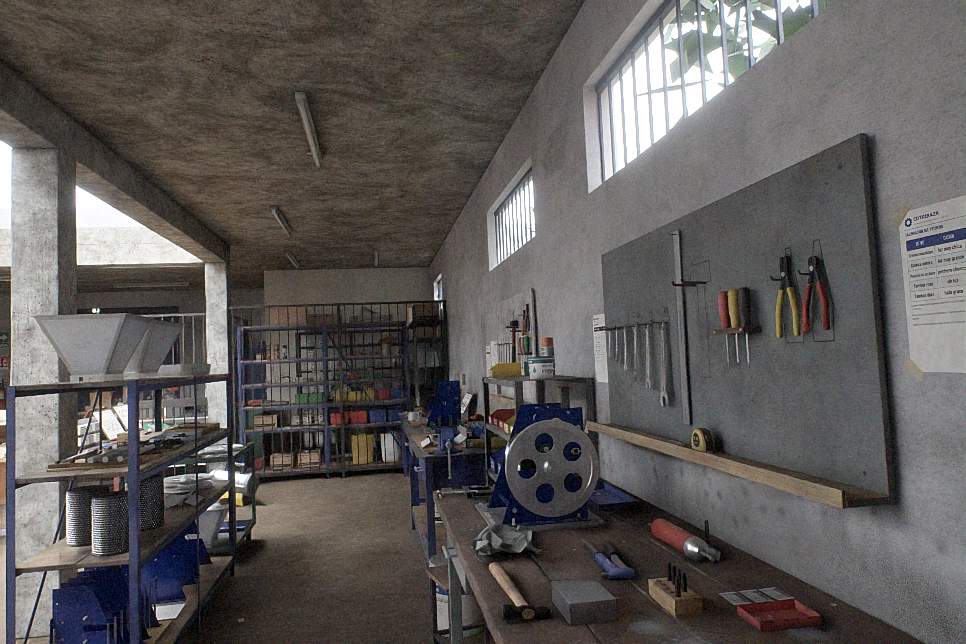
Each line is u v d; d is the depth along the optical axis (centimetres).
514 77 373.5
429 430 510.6
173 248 813.1
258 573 460.8
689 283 190.6
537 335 401.2
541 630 133.1
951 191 113.4
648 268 230.7
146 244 808.6
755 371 168.1
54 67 337.0
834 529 145.4
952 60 112.4
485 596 153.4
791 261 152.3
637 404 244.4
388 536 543.3
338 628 359.0
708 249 189.4
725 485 190.3
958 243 112.3
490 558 182.1
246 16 296.1
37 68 337.3
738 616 135.7
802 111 151.3
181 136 444.4
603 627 133.2
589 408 298.3
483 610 151.1
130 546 274.9
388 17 302.3
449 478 369.5
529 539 194.3
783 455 157.7
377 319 861.9
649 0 231.1
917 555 123.2
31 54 322.4
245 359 866.9
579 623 134.8
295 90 378.1
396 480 796.5
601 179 301.3
